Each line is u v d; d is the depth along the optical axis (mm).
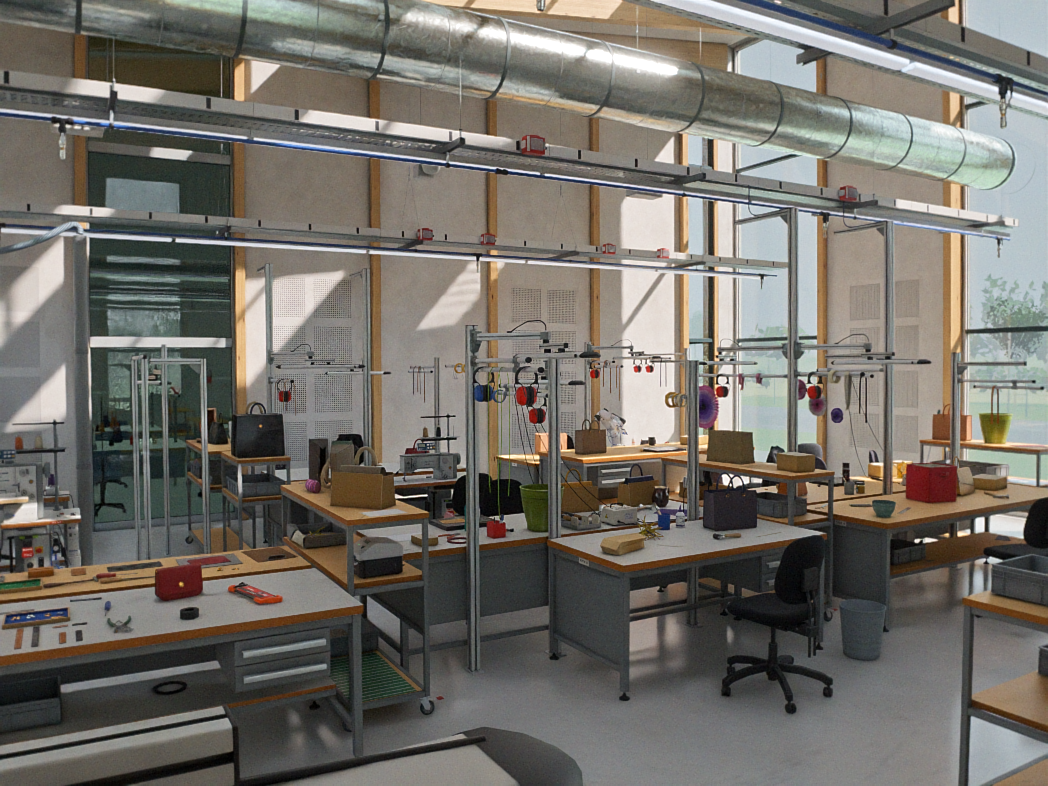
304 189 10281
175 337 9620
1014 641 5363
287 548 4936
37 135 8819
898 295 10976
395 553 4298
